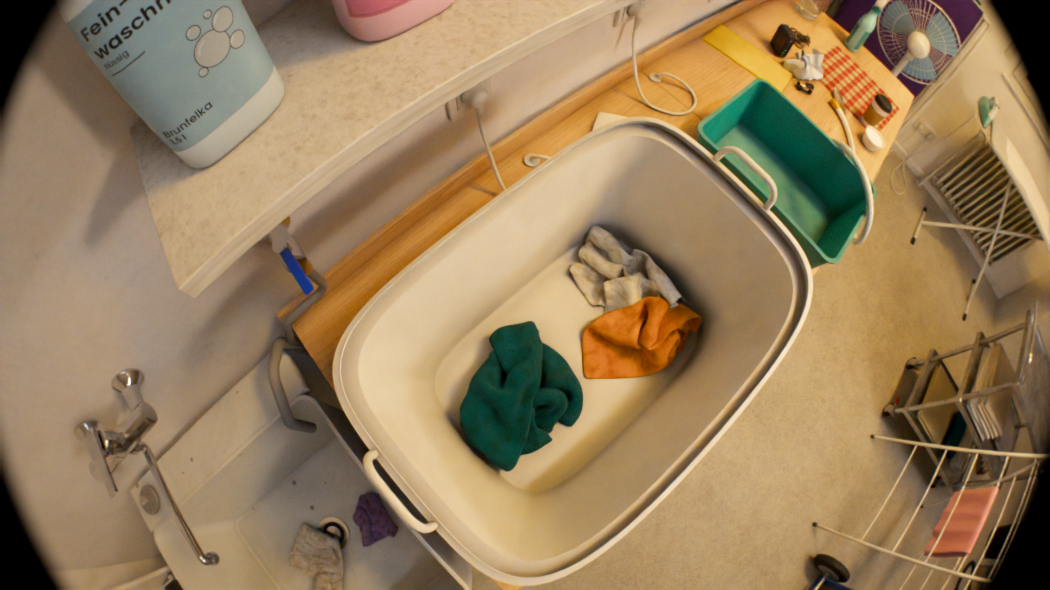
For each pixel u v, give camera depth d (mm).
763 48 1019
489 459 635
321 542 889
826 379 1621
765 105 823
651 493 444
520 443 642
